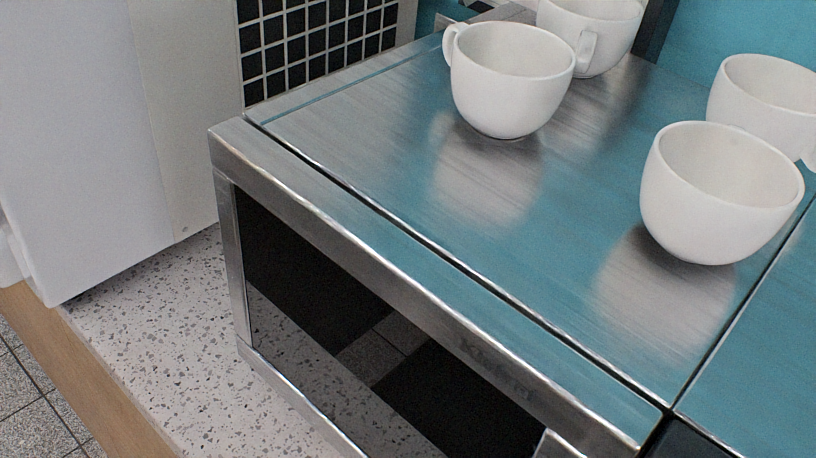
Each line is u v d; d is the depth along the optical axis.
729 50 0.734
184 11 0.693
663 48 0.788
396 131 0.535
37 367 1.764
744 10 0.703
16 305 1.388
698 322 0.406
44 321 1.172
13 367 1.756
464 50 0.544
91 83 0.655
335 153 0.504
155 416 0.711
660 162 0.412
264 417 0.723
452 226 0.453
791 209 0.392
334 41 0.894
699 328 0.402
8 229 0.693
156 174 0.781
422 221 0.454
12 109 0.607
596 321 0.399
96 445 1.614
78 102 0.655
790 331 0.407
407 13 0.983
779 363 0.386
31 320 1.314
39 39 0.592
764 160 0.445
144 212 0.797
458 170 0.502
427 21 1.033
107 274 0.803
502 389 0.396
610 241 0.456
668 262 0.446
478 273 0.421
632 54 0.689
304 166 0.490
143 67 0.691
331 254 0.466
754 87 0.568
